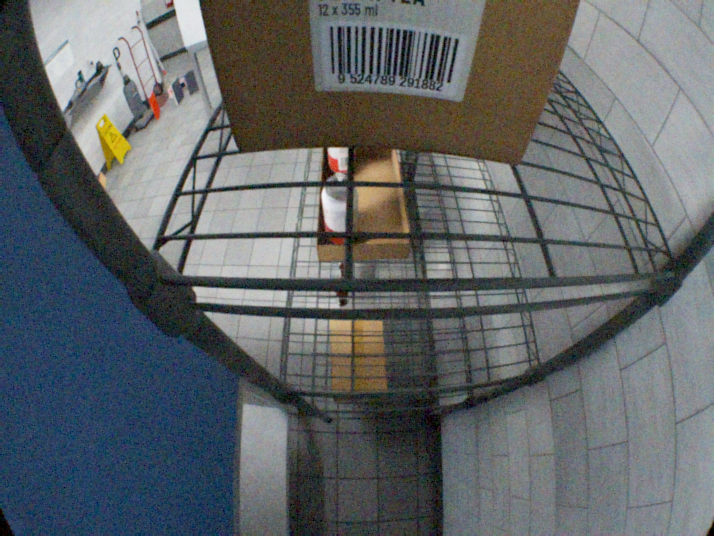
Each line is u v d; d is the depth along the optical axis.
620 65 0.194
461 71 0.119
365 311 0.151
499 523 0.481
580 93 0.284
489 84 0.123
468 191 0.155
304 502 0.997
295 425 1.174
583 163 0.335
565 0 0.071
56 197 0.051
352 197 0.153
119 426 0.172
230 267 1.564
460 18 0.097
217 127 0.185
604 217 0.294
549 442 0.384
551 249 0.447
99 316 0.170
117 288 0.201
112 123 1.907
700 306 0.096
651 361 0.177
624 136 0.226
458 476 0.817
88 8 0.955
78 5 0.767
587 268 0.340
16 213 0.059
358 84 0.130
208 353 0.199
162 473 0.225
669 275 0.131
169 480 0.235
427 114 0.143
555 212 0.430
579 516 0.231
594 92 0.272
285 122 0.148
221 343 0.205
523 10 0.085
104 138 1.810
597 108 0.274
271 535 0.744
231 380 0.493
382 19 0.102
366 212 0.579
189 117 2.427
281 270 1.564
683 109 0.094
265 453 0.910
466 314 0.152
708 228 0.074
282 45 0.111
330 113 0.145
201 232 1.685
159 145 2.221
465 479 0.754
